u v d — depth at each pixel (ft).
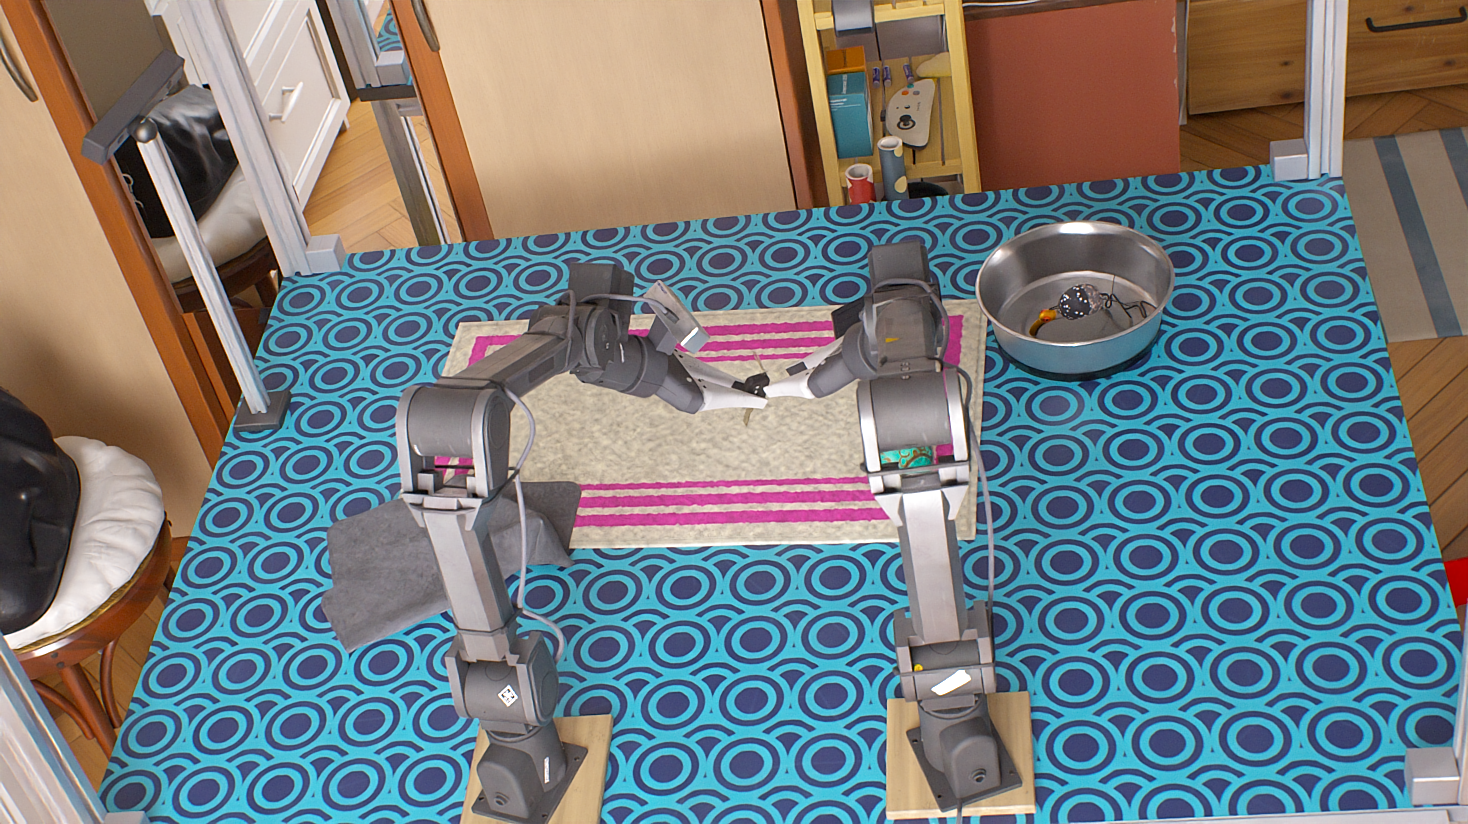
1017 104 10.772
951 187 10.419
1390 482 6.863
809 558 7.071
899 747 6.351
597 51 8.908
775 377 7.789
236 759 6.843
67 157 9.436
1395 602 6.482
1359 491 6.857
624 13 8.774
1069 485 7.113
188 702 7.077
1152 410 7.318
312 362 8.382
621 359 6.802
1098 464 7.164
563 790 6.435
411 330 8.426
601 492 7.483
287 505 7.752
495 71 9.004
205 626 7.342
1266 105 12.397
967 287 8.008
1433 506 9.940
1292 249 7.838
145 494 9.403
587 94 9.058
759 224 8.550
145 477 9.513
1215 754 6.171
